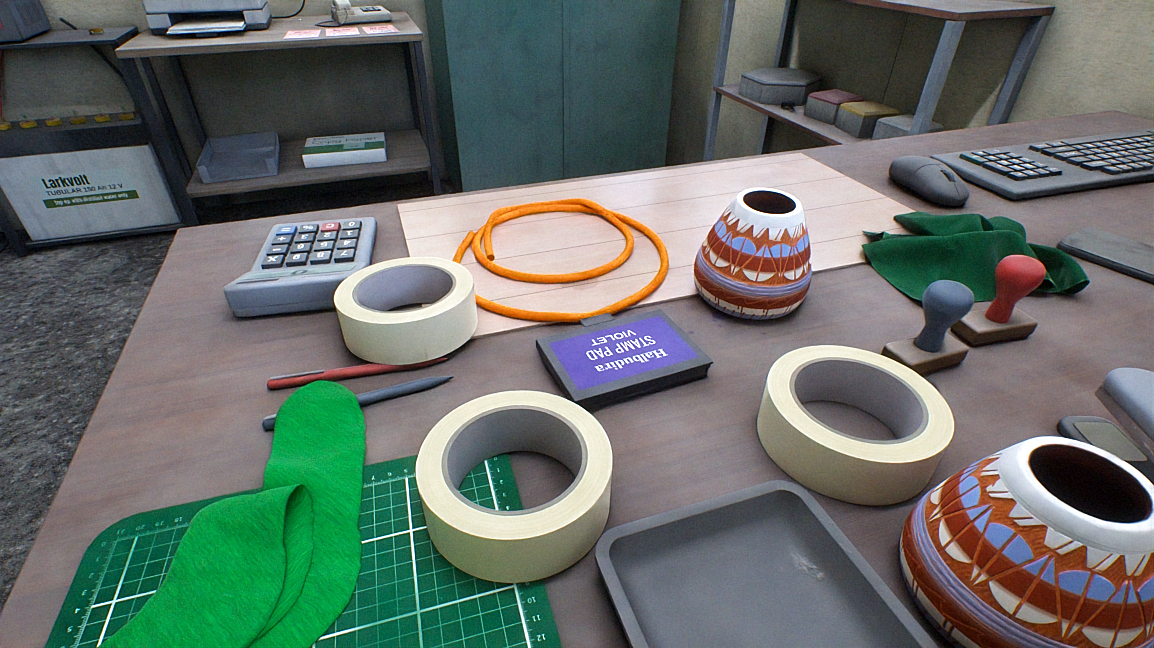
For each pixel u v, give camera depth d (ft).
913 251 1.857
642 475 1.223
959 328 1.602
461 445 1.159
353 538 1.083
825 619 0.968
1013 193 2.348
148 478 1.219
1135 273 1.866
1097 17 3.532
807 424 1.169
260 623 0.940
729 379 1.473
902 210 2.275
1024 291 1.496
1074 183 2.408
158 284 1.853
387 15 7.010
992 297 1.764
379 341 1.445
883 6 4.006
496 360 1.537
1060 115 3.817
